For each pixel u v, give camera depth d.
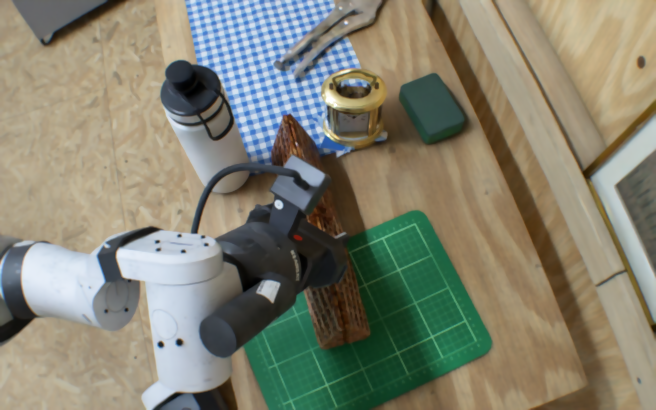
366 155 0.839
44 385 1.480
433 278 0.761
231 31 0.935
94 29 1.964
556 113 0.706
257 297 0.451
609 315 0.621
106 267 0.446
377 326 0.738
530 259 0.771
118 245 0.444
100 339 1.532
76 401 1.464
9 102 1.854
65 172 1.739
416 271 0.766
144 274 0.432
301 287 0.579
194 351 0.441
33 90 1.869
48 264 0.495
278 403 0.702
